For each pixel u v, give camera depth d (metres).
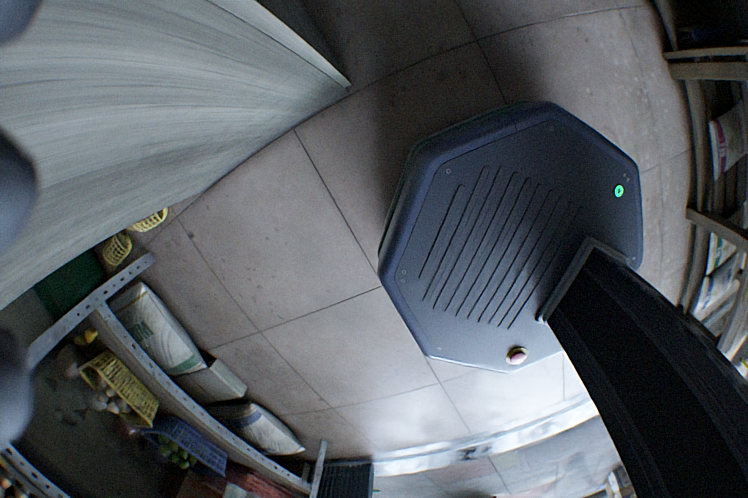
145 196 0.334
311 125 0.562
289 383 0.953
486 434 1.066
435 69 0.494
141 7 0.062
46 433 0.380
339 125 0.560
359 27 0.460
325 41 0.387
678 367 0.167
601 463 1.429
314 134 0.571
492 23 0.432
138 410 0.534
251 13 0.123
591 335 0.318
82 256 0.703
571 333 0.360
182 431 0.637
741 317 0.377
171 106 0.172
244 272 0.743
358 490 1.091
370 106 0.539
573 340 0.352
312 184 0.623
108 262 0.698
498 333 0.470
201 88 0.179
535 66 0.464
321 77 0.339
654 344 0.210
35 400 0.398
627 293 0.275
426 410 0.978
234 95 0.237
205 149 0.345
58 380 0.489
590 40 0.407
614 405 0.233
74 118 0.088
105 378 0.482
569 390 0.919
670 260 0.631
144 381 0.592
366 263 0.704
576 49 0.426
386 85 0.517
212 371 0.886
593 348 0.306
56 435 0.415
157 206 0.442
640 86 0.429
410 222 0.390
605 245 0.373
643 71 0.407
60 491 0.181
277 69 0.236
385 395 0.942
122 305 0.721
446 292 0.435
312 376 0.920
